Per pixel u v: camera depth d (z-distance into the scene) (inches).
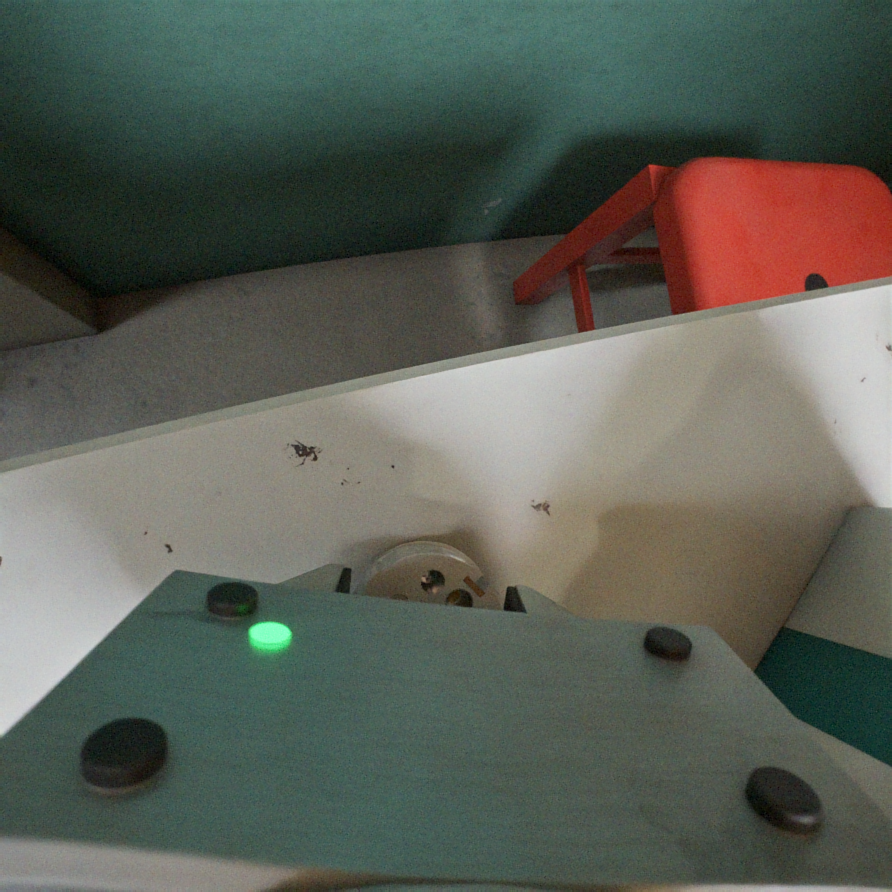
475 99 21.67
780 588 6.71
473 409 6.29
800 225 20.09
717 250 19.15
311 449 5.97
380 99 20.62
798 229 20.05
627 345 6.67
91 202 22.79
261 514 5.82
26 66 15.44
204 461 5.78
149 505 5.64
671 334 6.79
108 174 21.24
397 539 6.02
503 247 36.83
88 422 31.59
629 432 6.57
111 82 16.72
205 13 15.05
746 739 2.02
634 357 6.67
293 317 34.19
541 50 19.32
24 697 5.24
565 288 37.25
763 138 28.02
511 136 24.82
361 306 34.93
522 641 2.61
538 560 6.24
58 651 5.34
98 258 27.67
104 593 5.47
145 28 15.09
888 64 22.98
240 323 33.63
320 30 16.60
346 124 21.75
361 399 6.11
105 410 31.83
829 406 7.10
